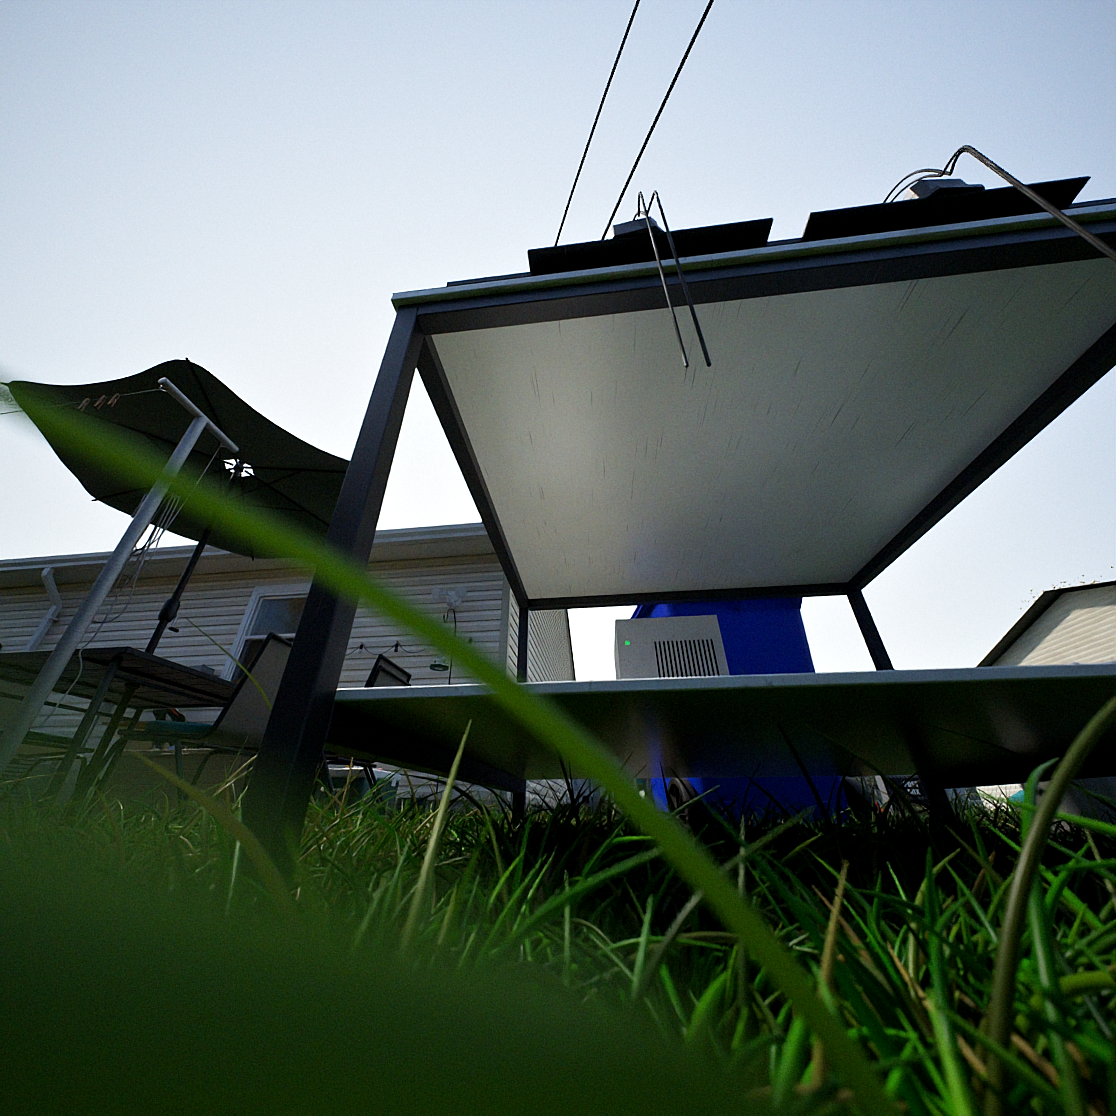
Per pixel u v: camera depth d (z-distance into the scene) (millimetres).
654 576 1521
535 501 1155
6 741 1283
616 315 725
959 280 679
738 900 55
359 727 453
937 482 1094
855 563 1447
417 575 4823
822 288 654
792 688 378
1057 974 121
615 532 1283
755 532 1285
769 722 519
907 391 858
